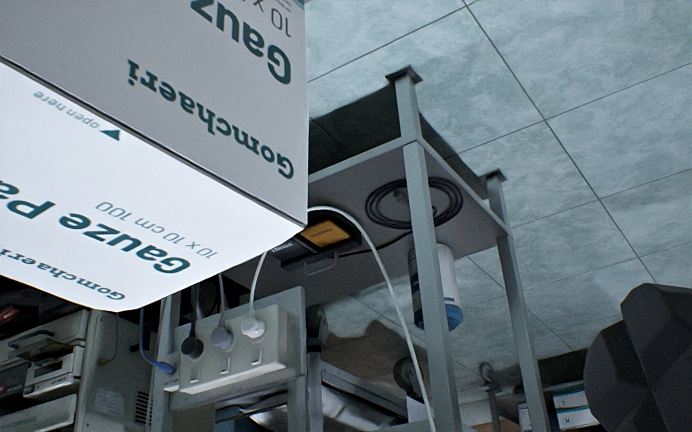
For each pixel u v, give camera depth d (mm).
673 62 1465
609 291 2377
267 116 204
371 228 1616
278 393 2363
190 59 187
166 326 1510
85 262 210
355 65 1425
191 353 1380
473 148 1676
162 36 181
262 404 2334
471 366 2915
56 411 1601
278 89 214
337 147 1646
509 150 1690
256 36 215
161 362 1410
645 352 75
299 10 241
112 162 169
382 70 1441
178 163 171
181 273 218
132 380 1741
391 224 1598
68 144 163
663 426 72
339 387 2264
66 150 165
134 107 163
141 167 171
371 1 1290
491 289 2319
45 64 148
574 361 2926
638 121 1622
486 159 1715
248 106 199
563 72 1473
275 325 1327
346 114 1550
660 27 1381
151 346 1830
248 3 219
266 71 213
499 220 1641
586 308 2484
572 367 2986
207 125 182
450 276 1650
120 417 1675
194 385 1373
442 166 1429
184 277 221
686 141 1696
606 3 1323
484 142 1659
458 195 1520
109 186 178
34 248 202
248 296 2271
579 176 1796
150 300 234
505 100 1538
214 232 199
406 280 2233
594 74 1483
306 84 227
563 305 2453
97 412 1626
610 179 1815
